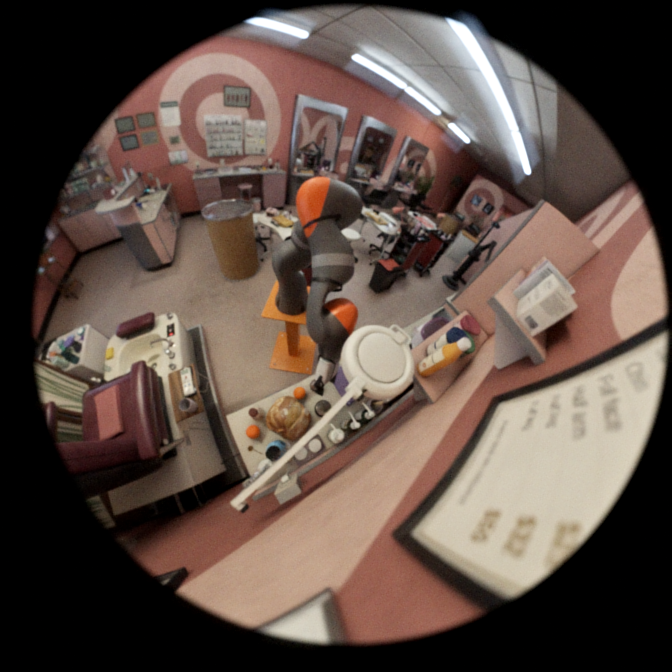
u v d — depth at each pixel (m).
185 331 1.230
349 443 0.656
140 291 1.555
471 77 0.894
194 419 0.920
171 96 0.967
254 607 0.062
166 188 1.762
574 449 0.072
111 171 1.124
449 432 0.276
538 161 1.817
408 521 0.121
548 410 0.130
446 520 0.105
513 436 0.144
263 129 2.159
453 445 0.230
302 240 0.605
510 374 0.291
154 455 0.400
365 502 0.215
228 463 1.002
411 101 2.419
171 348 0.993
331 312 0.503
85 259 1.393
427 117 3.074
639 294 0.092
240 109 1.690
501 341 0.333
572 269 0.391
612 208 0.397
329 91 2.021
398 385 0.401
